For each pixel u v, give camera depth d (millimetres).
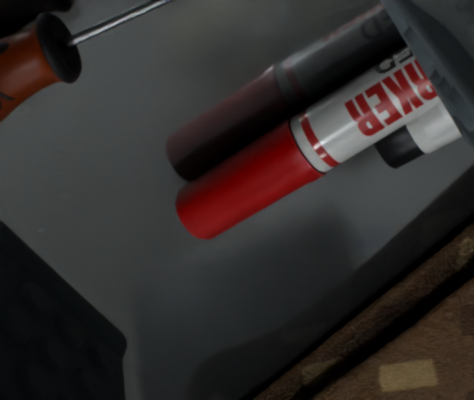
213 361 397
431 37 61
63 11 244
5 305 71
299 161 278
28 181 292
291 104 287
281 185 283
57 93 266
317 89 284
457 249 355
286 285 362
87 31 233
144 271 339
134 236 322
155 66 265
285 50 269
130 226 318
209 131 289
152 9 231
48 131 277
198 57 265
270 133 284
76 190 299
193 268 343
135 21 251
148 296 351
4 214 302
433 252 363
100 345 80
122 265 334
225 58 268
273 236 336
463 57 58
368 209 334
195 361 394
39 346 72
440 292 374
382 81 267
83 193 301
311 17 261
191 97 277
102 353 79
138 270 338
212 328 376
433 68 72
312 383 414
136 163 295
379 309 378
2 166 285
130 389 403
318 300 374
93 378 76
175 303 358
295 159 277
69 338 76
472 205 344
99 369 79
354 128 272
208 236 296
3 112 237
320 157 277
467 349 378
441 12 61
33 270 77
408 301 376
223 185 287
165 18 253
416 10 63
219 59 267
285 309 375
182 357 390
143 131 284
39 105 268
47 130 277
